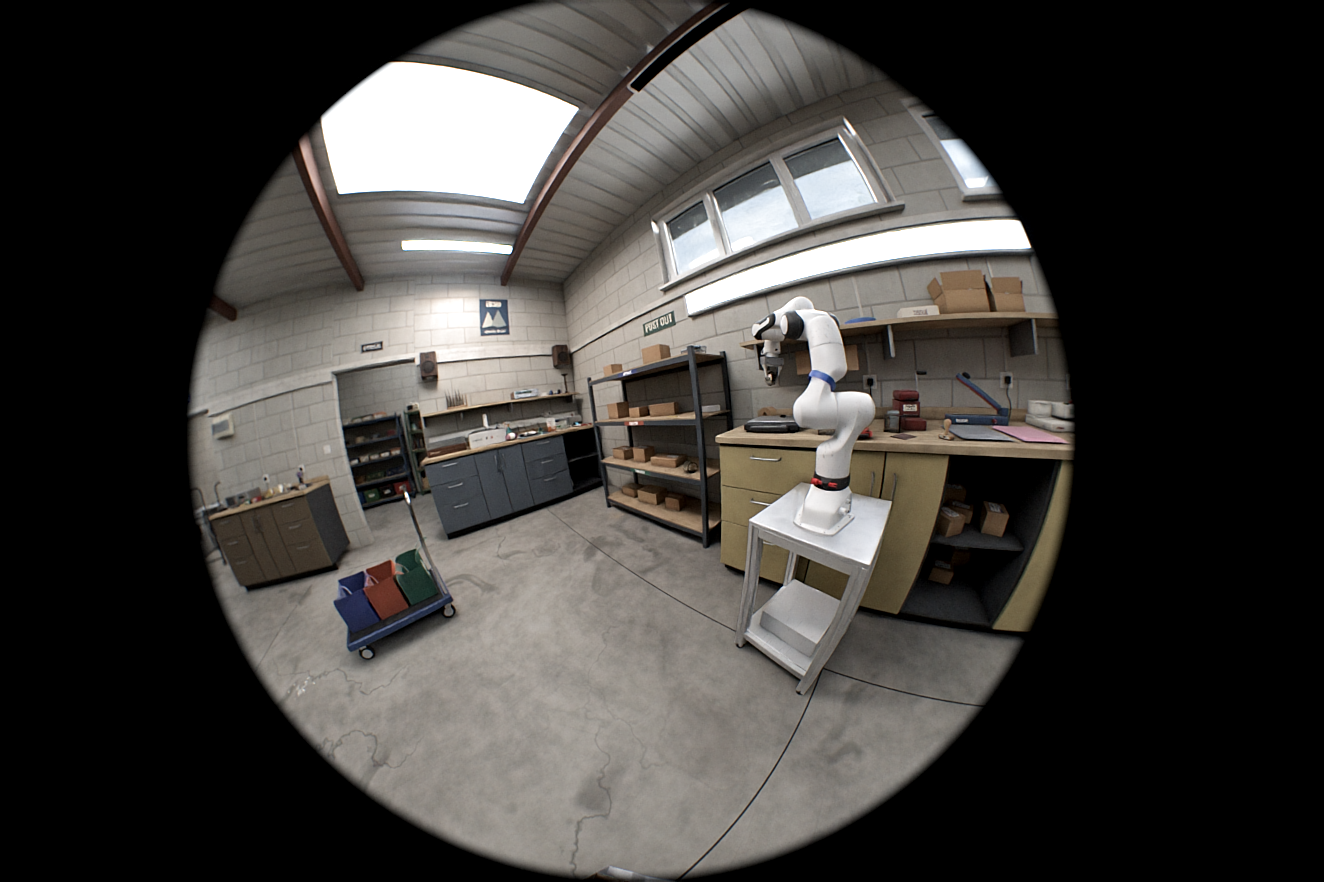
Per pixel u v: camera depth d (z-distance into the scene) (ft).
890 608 1.742
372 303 5.323
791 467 2.954
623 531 6.628
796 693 1.532
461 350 8.067
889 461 1.885
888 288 2.384
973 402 1.559
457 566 5.052
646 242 6.406
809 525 1.806
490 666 2.380
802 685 1.491
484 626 3.203
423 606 2.888
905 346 2.452
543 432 9.639
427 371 6.890
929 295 1.804
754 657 2.274
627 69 1.379
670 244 6.111
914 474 1.634
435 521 7.957
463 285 7.776
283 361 2.977
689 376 6.518
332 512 4.406
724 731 1.369
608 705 1.924
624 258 7.314
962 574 1.308
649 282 6.776
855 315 3.051
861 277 2.710
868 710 0.853
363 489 9.647
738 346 5.206
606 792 0.805
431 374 7.010
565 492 9.412
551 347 10.769
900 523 1.774
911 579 1.566
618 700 1.994
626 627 3.294
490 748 1.118
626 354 8.346
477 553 5.756
